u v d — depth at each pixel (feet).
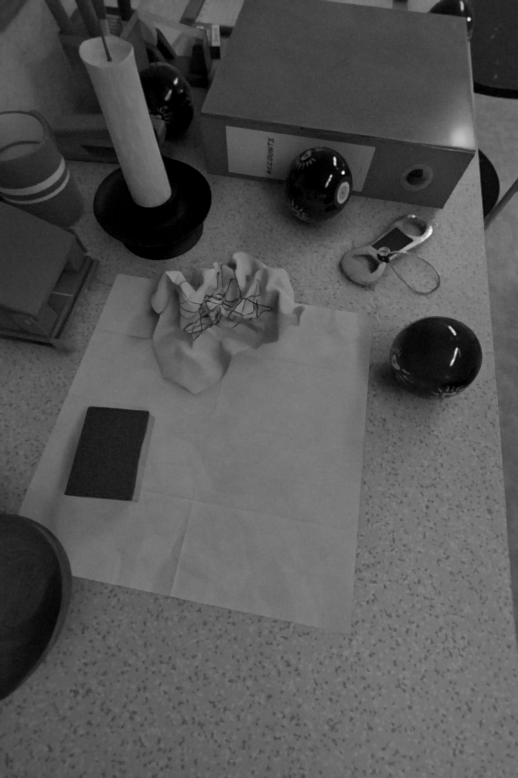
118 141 1.064
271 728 0.865
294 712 0.877
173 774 0.829
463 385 1.027
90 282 1.322
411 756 0.850
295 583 0.981
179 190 1.414
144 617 0.946
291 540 1.022
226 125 1.375
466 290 1.374
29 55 1.438
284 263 1.405
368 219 1.504
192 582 0.977
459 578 0.997
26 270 1.113
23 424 1.137
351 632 0.943
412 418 1.173
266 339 1.250
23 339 1.235
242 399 1.182
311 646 0.929
